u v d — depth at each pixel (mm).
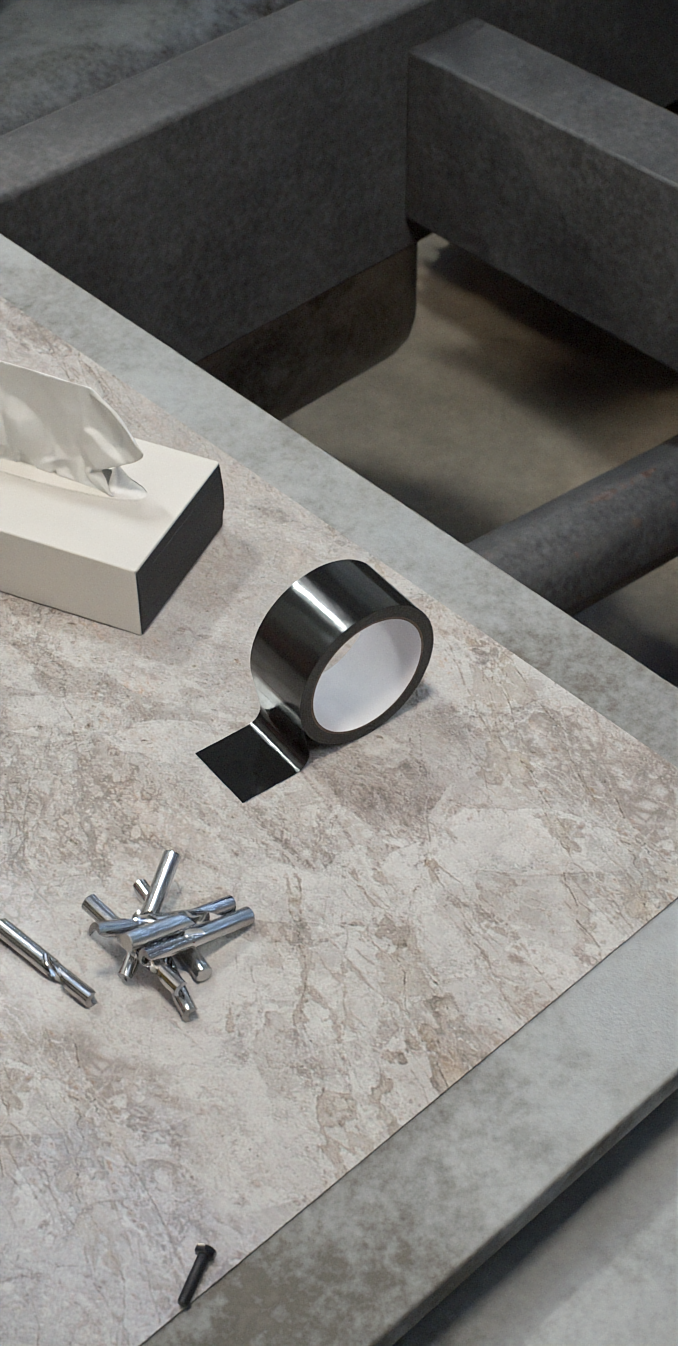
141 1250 985
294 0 2050
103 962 1104
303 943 1113
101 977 1097
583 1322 1003
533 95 1857
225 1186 1009
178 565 1296
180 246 1842
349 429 3028
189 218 1832
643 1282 1018
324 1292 971
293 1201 1003
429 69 1909
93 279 1788
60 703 1239
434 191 1989
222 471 1391
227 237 1879
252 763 1204
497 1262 1042
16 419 1282
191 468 1310
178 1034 1072
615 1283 1018
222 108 1790
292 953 1108
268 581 1315
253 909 1129
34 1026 1075
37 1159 1020
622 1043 1069
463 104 1898
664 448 1939
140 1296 968
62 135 1735
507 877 1144
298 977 1097
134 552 1254
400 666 1221
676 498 1884
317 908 1129
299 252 1960
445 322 3214
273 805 1182
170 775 1198
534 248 1923
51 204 1709
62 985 1094
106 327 1510
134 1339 953
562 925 1121
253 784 1192
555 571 1787
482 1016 1079
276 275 1954
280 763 1204
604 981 1096
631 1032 1074
